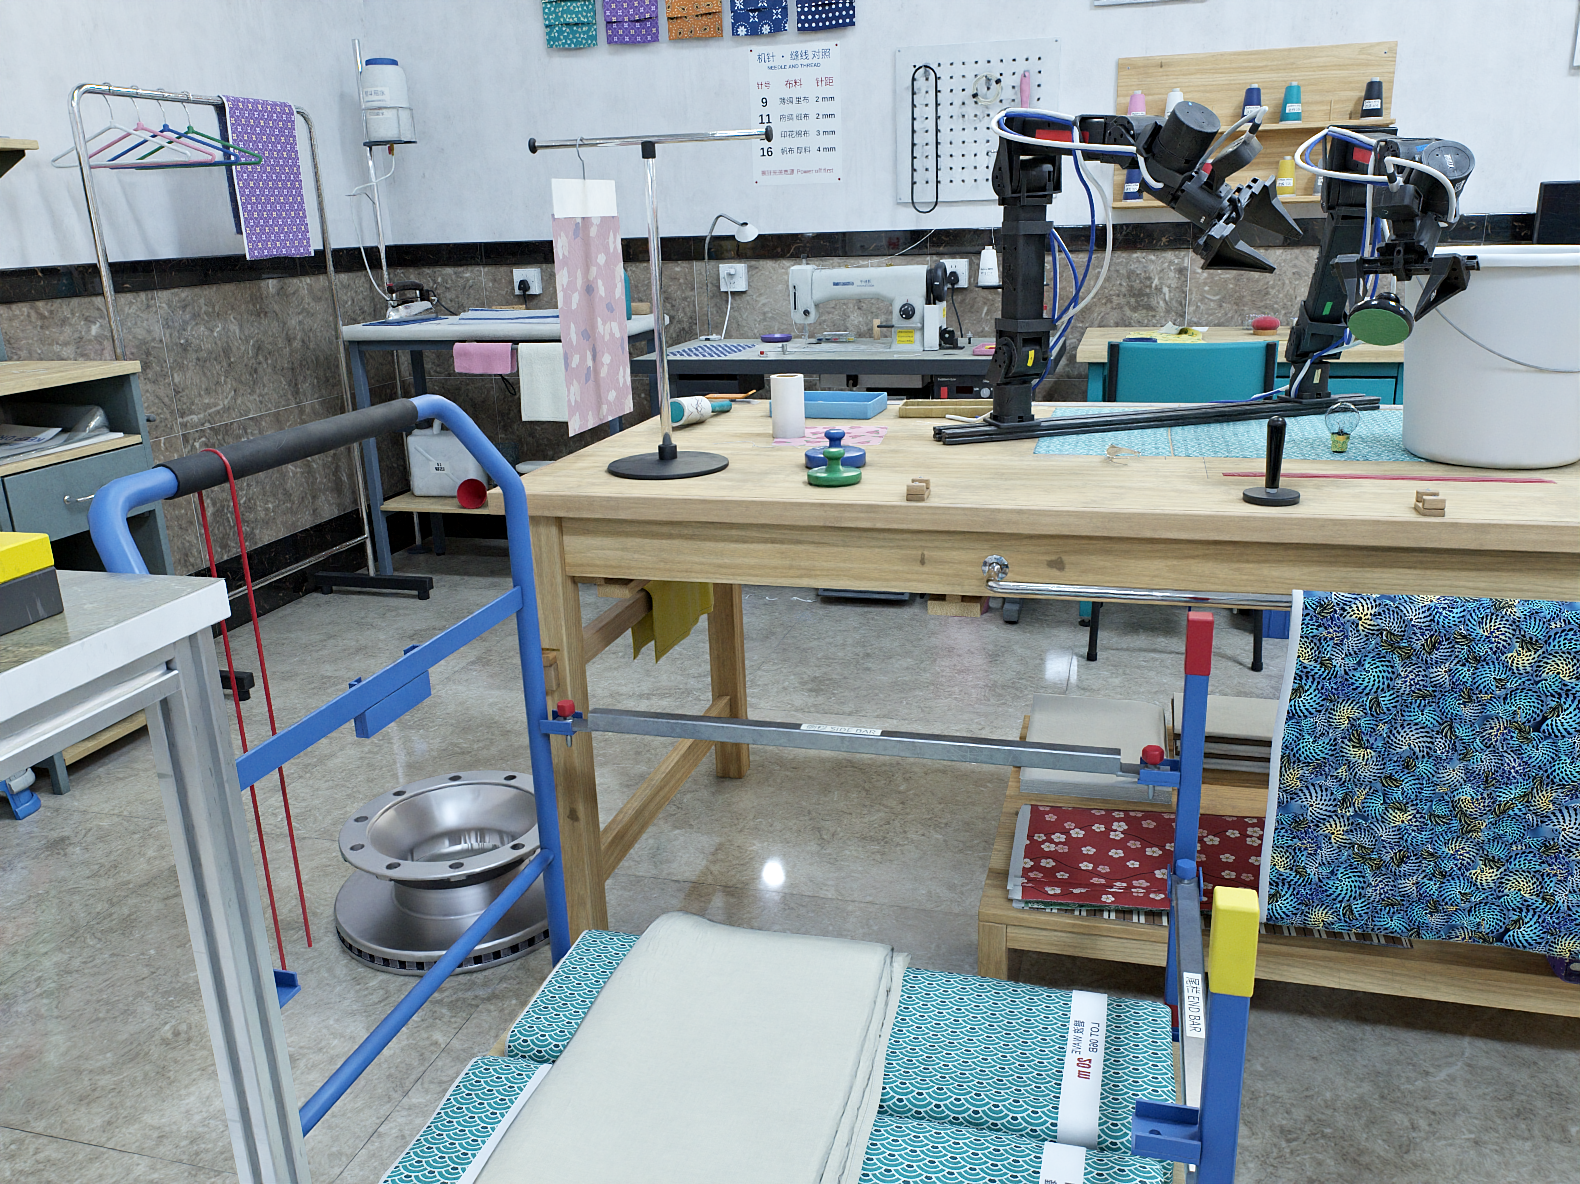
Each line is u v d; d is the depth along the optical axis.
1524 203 3.488
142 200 3.330
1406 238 1.526
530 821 2.186
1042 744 1.453
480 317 3.902
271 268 3.791
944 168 3.857
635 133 4.098
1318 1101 1.638
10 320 2.935
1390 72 3.470
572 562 1.746
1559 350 1.554
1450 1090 1.650
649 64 4.020
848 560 1.636
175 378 3.447
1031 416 1.942
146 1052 1.814
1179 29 3.589
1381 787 1.436
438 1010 1.888
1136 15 3.608
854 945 1.527
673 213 4.142
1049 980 1.911
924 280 3.508
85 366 2.705
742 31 3.883
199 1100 1.711
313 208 4.014
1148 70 3.629
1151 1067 1.328
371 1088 1.723
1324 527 1.427
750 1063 1.338
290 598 3.956
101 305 3.190
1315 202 3.614
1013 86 3.751
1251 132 1.460
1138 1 3.585
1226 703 2.274
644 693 3.112
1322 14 3.485
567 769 1.828
